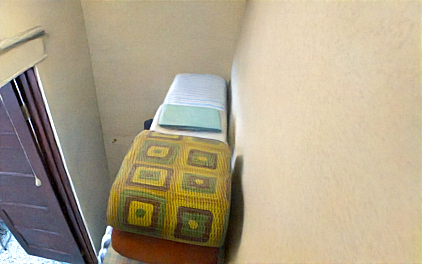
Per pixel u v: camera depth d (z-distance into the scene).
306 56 0.292
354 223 0.169
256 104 0.586
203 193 0.582
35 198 1.855
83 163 1.837
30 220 2.147
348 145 0.186
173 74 1.531
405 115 0.133
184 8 1.197
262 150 0.487
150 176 0.615
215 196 0.576
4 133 1.343
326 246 0.206
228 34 1.256
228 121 1.242
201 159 0.673
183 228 0.582
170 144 0.708
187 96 1.138
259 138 0.523
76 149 1.675
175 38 1.333
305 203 0.263
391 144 0.140
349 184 0.181
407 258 0.118
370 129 0.161
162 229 0.593
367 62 0.174
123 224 0.610
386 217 0.137
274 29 0.476
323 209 0.220
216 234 0.577
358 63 0.184
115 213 0.597
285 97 0.364
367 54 0.175
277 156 0.385
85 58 1.457
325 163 0.224
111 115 1.899
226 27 1.230
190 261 0.682
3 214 2.136
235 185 0.776
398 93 0.141
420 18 0.138
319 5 0.277
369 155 0.159
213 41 1.305
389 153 0.141
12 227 2.306
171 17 1.243
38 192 1.785
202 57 1.397
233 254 0.640
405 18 0.148
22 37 0.878
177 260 0.689
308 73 0.280
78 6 1.241
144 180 0.604
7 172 1.654
